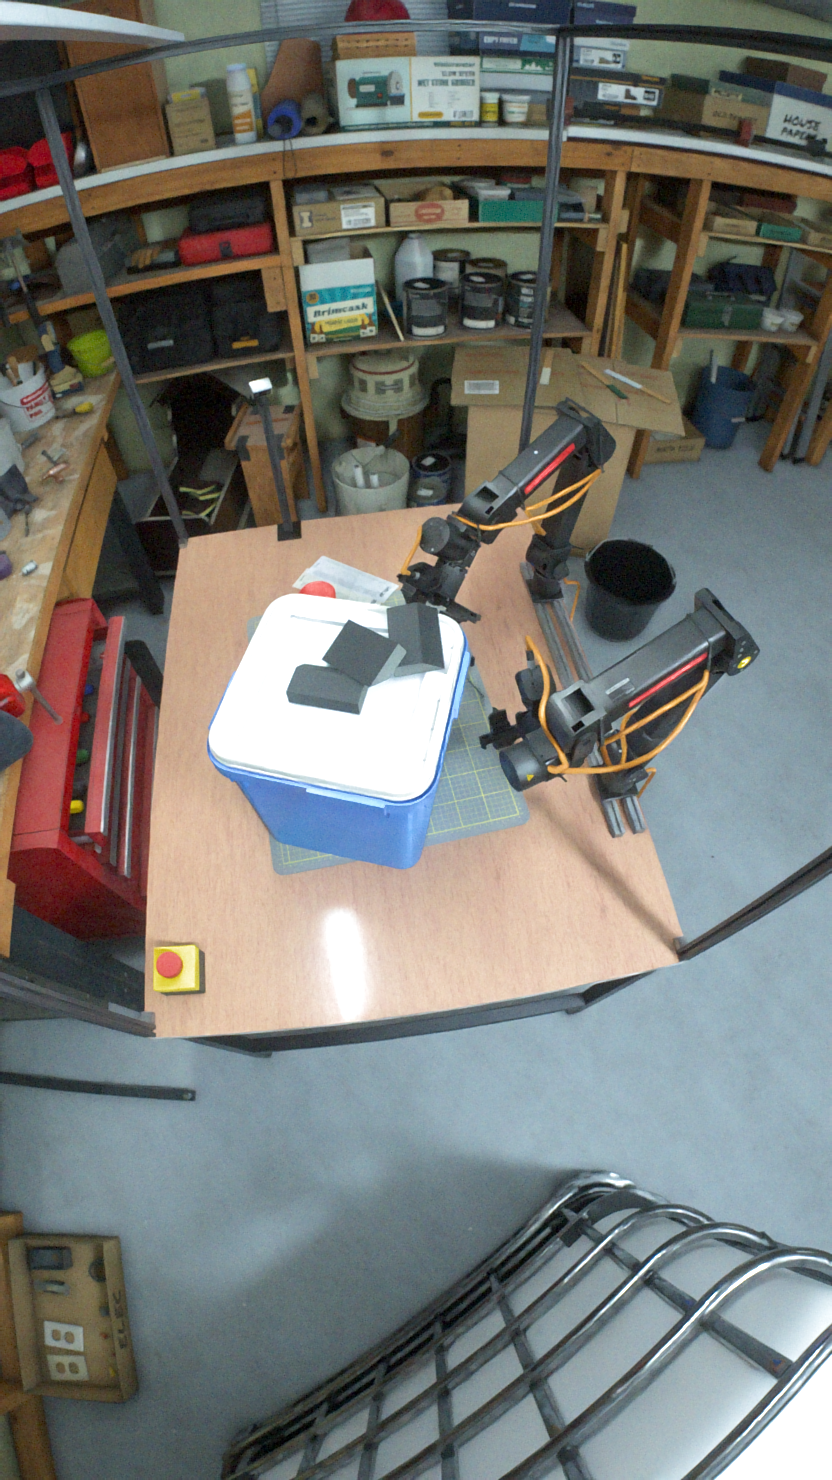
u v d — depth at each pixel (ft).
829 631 7.400
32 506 4.869
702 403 9.339
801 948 5.204
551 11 4.011
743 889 5.587
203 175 4.926
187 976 2.879
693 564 8.122
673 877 5.710
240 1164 4.430
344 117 4.733
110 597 8.141
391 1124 4.613
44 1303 3.627
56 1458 2.799
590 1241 3.075
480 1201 4.228
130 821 4.610
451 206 5.617
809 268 8.084
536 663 4.109
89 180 4.689
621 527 8.570
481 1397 2.117
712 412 9.268
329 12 4.782
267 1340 3.595
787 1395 0.951
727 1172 4.171
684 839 5.923
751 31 1.154
